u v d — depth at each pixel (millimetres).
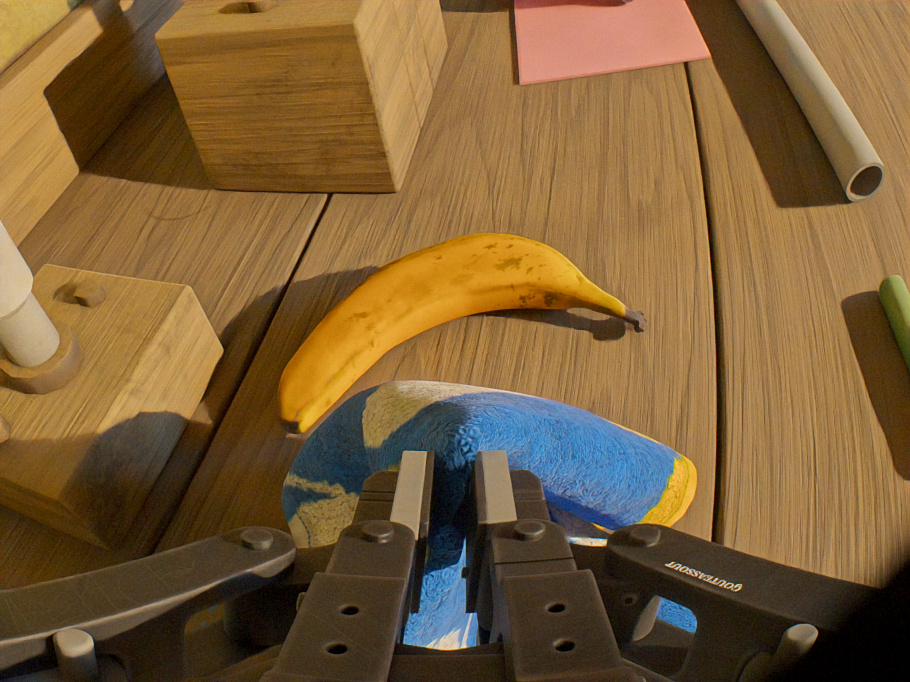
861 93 343
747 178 327
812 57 355
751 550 161
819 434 189
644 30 477
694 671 57
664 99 409
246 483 259
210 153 440
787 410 206
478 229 364
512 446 142
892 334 207
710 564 69
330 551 98
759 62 406
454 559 119
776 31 391
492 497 108
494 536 92
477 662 59
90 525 224
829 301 240
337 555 89
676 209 328
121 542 237
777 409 208
